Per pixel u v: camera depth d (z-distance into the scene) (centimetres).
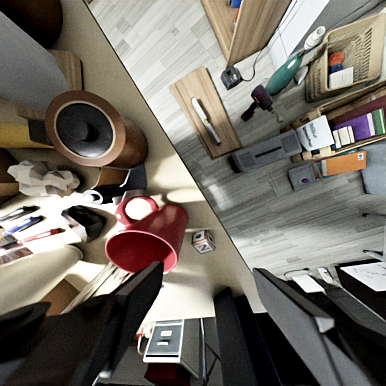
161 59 67.0
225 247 19.8
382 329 78.7
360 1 45.6
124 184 17.8
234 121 72.9
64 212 18.7
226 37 55.4
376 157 63.4
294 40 50.5
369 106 49.0
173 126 77.8
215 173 84.9
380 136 53.8
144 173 16.8
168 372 71.3
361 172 72.4
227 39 55.6
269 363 14.6
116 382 98.3
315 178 77.7
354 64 55.6
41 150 17.7
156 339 93.1
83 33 12.5
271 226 93.7
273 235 96.2
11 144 14.1
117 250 11.0
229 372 14.4
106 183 14.0
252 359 15.6
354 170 74.3
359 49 57.1
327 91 54.6
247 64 63.5
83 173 18.2
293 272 106.4
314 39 41.5
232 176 84.2
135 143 12.5
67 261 20.7
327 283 106.1
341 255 95.2
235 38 50.8
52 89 12.4
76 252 23.1
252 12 43.9
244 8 41.9
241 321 19.7
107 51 12.8
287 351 70.3
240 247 103.9
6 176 16.6
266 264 106.9
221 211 94.4
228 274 21.7
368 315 86.3
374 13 53.0
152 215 12.3
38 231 23.8
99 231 21.2
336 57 57.7
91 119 10.6
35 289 15.8
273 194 85.1
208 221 18.5
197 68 65.3
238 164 66.4
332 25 50.5
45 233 21.4
